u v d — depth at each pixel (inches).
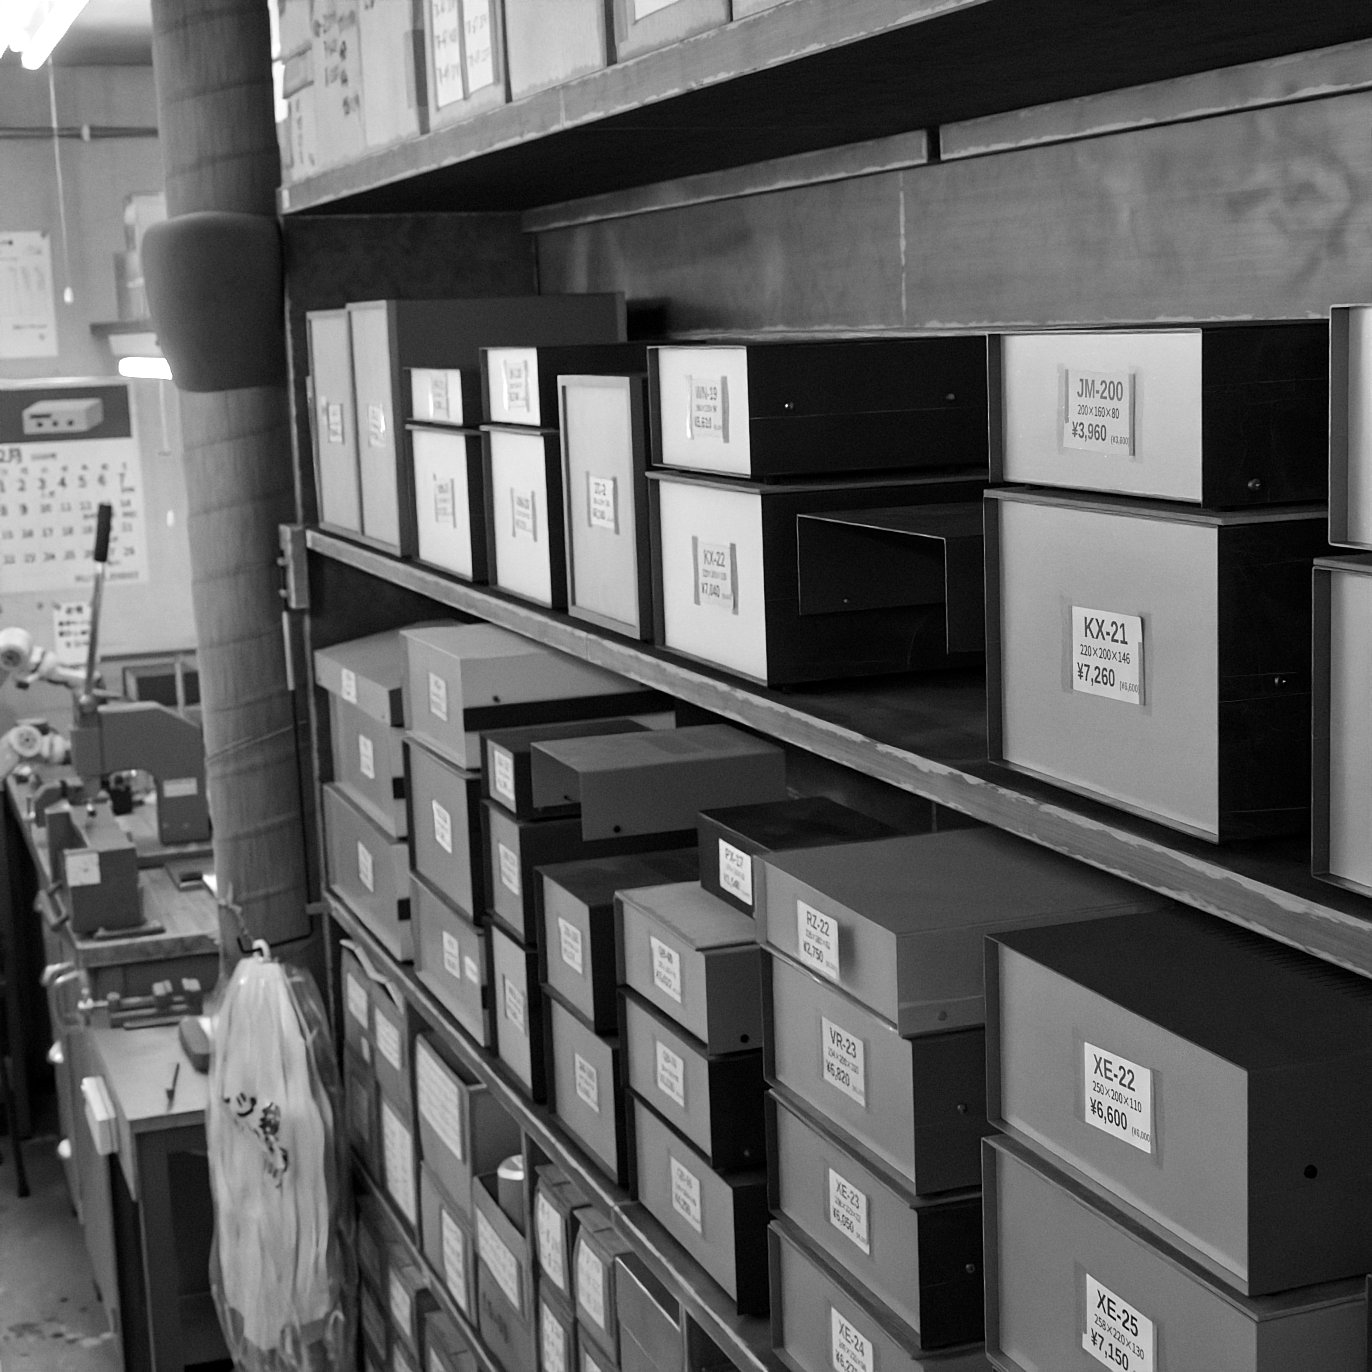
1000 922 53.02
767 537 57.71
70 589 224.86
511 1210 92.28
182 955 151.91
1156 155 62.36
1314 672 36.59
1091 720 43.97
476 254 115.91
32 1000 228.13
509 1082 86.63
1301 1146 39.64
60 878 163.65
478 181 92.00
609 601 70.74
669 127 69.74
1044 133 66.48
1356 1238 40.30
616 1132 74.93
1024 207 69.42
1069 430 43.53
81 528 224.35
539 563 78.05
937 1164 53.04
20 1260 185.42
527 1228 85.36
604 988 75.34
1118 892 55.12
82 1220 175.37
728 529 60.74
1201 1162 41.37
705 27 58.68
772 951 60.16
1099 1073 44.62
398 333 94.35
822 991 57.95
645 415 66.93
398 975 102.14
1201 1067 41.09
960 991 52.91
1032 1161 47.11
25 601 223.54
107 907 151.53
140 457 225.49
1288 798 39.87
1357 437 35.56
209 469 114.89
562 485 75.59
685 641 64.73
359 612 116.27
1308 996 43.04
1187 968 45.15
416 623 116.74
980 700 56.48
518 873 84.05
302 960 119.34
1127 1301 44.36
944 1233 53.32
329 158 101.60
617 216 102.72
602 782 74.60
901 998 52.42
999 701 47.45
